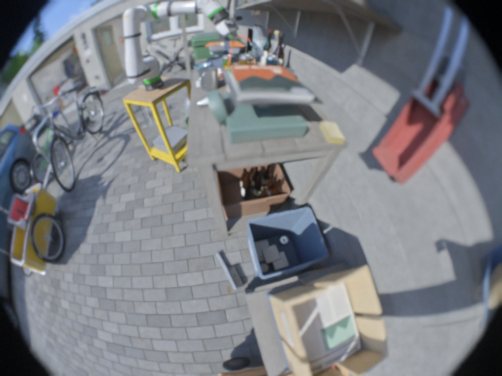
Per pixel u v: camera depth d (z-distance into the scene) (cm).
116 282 87.4
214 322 83.7
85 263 88.4
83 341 43.9
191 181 144.4
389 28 20.3
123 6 128.1
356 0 13.6
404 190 35.3
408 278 31.7
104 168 147.5
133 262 99.3
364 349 30.5
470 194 13.6
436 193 24.3
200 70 66.5
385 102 35.1
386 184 42.1
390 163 31.2
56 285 63.7
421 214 29.5
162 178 144.3
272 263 106.9
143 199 130.6
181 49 267.7
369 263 51.2
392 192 40.0
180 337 74.0
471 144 11.8
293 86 41.5
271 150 50.4
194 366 61.8
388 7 15.0
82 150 164.7
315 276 62.7
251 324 84.5
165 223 120.4
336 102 57.0
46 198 78.4
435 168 24.0
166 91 91.9
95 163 151.3
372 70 34.8
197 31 260.1
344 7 20.9
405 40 18.1
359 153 52.1
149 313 80.2
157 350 64.4
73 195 123.1
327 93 60.6
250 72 46.4
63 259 82.2
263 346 45.3
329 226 79.1
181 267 103.0
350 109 50.8
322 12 40.0
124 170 147.3
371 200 49.7
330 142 54.0
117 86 307.4
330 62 51.4
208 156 46.8
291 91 39.0
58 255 76.3
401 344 23.9
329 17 38.6
